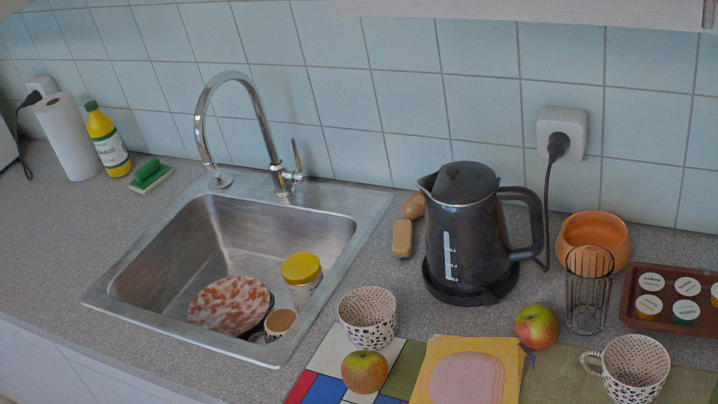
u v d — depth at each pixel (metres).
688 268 1.081
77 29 1.596
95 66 1.660
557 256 1.175
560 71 1.106
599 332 1.052
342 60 1.301
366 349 1.099
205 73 1.495
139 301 1.462
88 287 1.386
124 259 1.438
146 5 1.436
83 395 1.629
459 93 1.230
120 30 1.528
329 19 1.250
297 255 1.413
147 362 1.182
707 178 1.102
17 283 1.444
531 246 1.128
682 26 0.651
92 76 1.693
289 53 1.348
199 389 1.111
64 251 1.510
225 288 1.544
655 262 1.147
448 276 1.137
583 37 1.047
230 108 1.535
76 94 1.778
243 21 1.345
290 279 1.358
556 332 1.017
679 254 1.150
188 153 1.718
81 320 1.305
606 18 0.686
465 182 1.070
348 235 1.450
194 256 1.612
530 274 1.186
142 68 1.582
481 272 1.118
